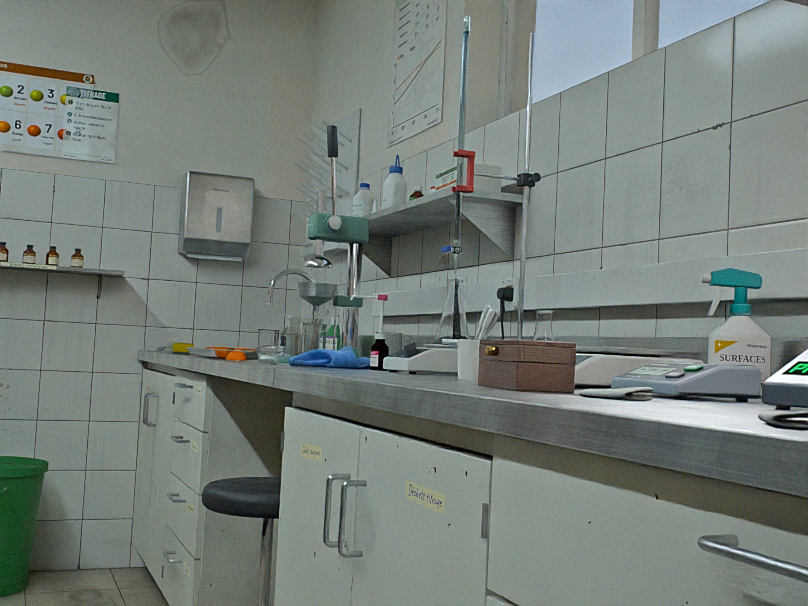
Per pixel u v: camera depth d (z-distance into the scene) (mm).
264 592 2328
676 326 1857
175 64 4077
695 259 1764
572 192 2239
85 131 3919
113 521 3909
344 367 2267
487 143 2665
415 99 3169
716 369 1296
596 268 2125
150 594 3524
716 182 1779
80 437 3872
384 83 3469
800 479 651
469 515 1159
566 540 959
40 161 3853
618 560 878
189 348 3047
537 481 1019
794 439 659
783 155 1628
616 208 2070
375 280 3409
